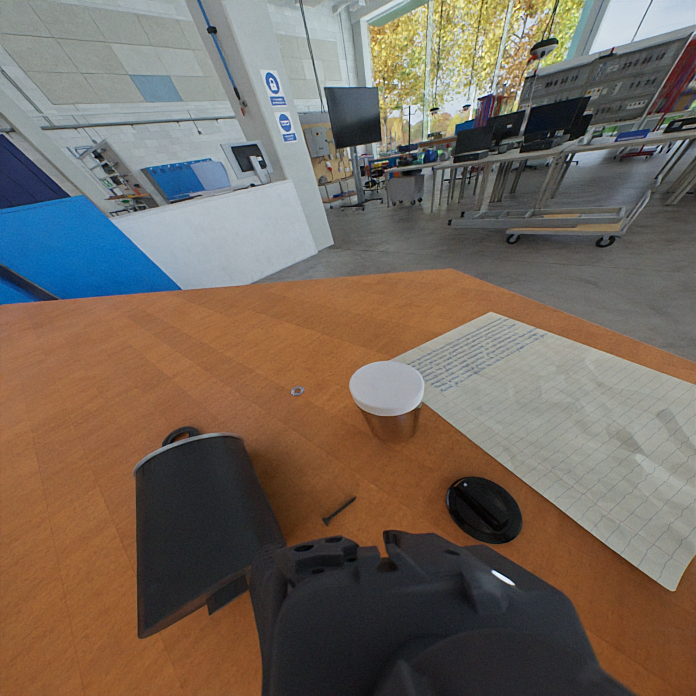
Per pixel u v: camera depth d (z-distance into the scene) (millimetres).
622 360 253
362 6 8933
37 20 5365
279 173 2596
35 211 1250
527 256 2228
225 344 397
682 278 1612
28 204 1226
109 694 134
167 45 6822
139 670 139
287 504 195
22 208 1218
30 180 1221
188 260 2209
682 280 1595
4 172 1156
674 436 190
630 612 128
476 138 3398
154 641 147
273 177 2684
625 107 5145
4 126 5679
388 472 202
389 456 213
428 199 5042
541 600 51
